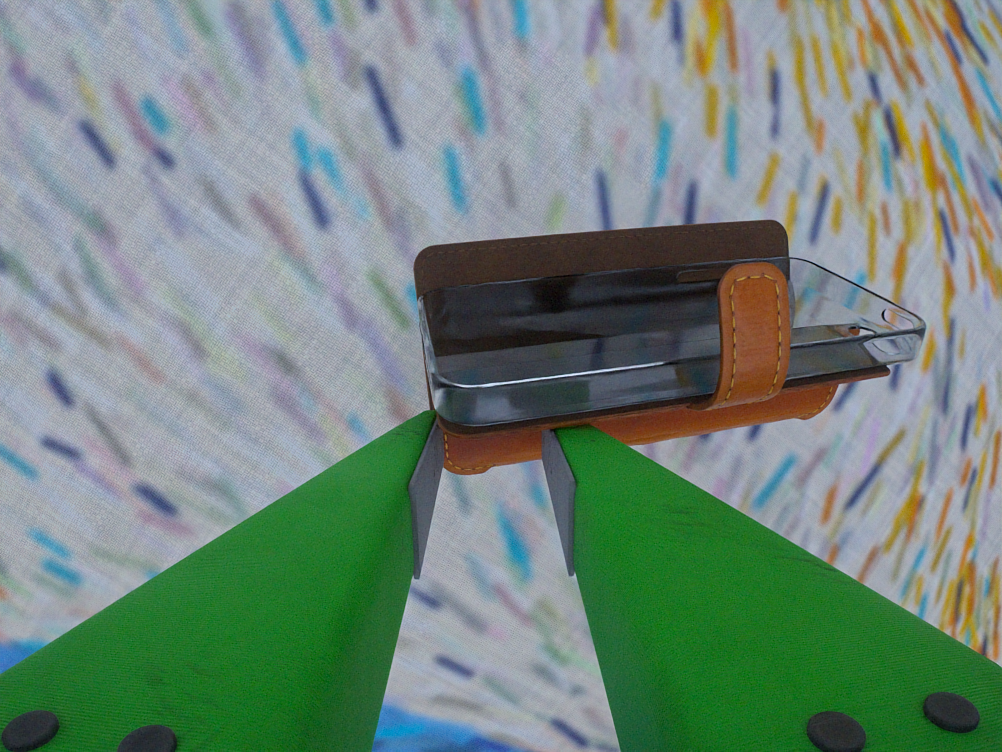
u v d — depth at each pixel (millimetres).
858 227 217
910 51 213
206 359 183
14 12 159
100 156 170
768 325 123
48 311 172
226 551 73
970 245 228
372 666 67
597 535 83
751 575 65
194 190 176
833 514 230
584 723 222
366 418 194
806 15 204
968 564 250
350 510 88
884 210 219
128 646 51
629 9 193
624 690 62
